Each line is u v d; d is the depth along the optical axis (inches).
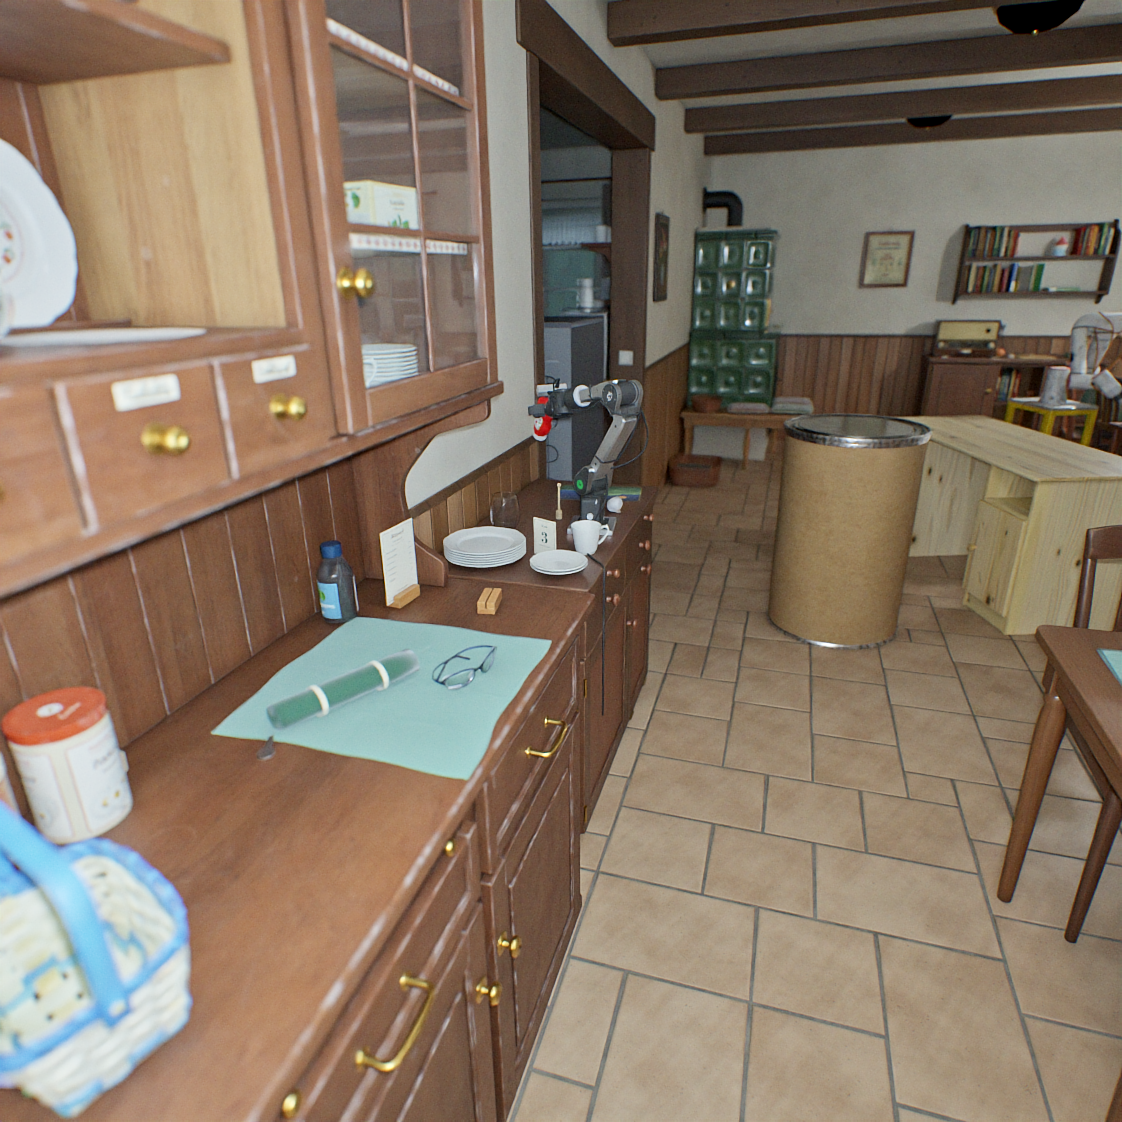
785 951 69.22
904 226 247.68
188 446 24.65
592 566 73.59
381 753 39.72
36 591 34.97
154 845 33.54
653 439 197.76
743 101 189.39
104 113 32.27
